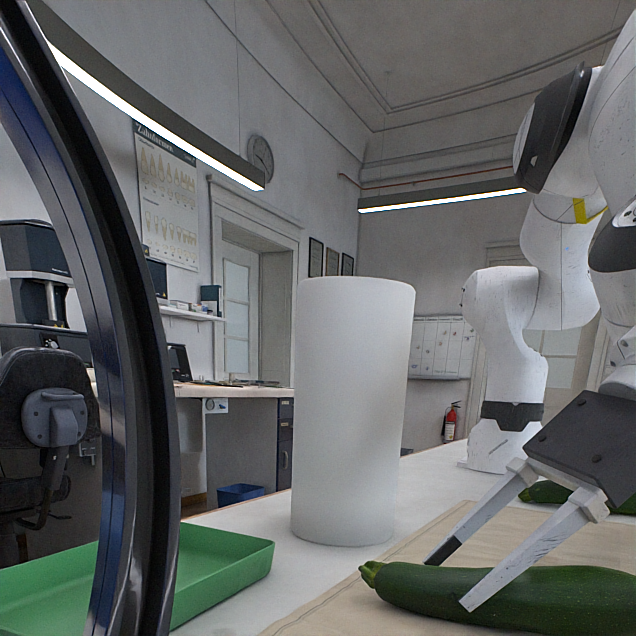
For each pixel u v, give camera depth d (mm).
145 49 3203
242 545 464
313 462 523
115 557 72
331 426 505
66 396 1717
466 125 4925
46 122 87
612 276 401
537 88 4512
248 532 569
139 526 80
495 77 4358
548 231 829
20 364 1645
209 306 3764
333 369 491
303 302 500
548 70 4316
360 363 487
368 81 4395
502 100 4649
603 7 3852
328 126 4835
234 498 3185
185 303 3512
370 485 524
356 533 533
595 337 4796
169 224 3462
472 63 4199
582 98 629
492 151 4859
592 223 818
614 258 395
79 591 397
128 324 90
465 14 3776
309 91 4477
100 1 2991
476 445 1066
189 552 488
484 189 4088
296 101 4412
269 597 406
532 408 1005
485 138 4909
